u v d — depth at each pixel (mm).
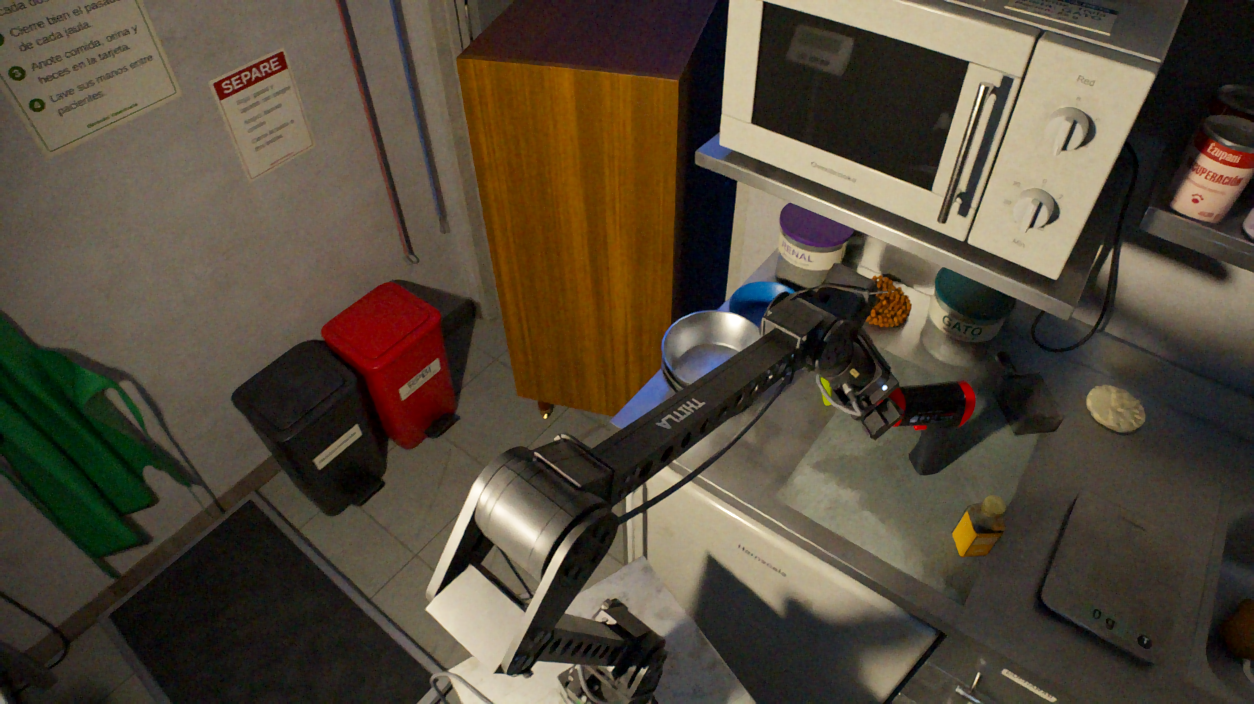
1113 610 905
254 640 1732
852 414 847
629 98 1350
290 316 1961
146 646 1711
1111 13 705
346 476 2003
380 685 1663
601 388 1979
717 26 1634
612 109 1376
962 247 860
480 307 2566
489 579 496
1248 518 1045
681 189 1541
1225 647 1006
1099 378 1211
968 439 1128
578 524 454
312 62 1683
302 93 1698
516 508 464
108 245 1465
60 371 1445
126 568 1831
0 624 1598
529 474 477
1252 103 818
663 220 1530
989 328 1165
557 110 1408
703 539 1208
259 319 1879
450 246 2378
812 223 1309
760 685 1444
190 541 1927
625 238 1591
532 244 1675
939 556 989
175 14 1378
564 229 1619
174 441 1806
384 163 2004
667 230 1546
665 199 1491
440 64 1908
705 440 1139
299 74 1669
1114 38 663
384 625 1772
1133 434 1126
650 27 1465
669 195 1482
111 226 1454
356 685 1661
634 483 547
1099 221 897
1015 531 1013
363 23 1748
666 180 1458
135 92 1379
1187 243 819
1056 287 809
